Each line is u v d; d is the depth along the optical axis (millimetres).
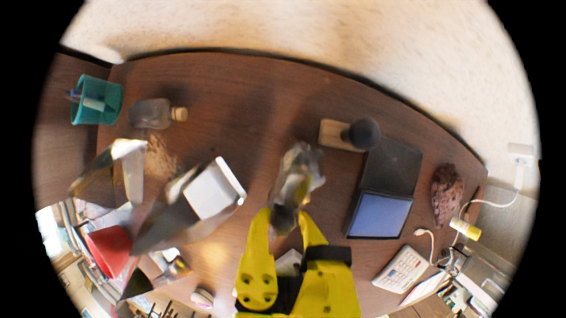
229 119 174
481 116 96
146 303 1153
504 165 121
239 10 102
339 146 163
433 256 223
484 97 65
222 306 213
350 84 174
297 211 190
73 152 105
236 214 188
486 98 63
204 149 177
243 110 174
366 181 186
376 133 112
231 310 214
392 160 184
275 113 176
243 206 187
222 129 175
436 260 227
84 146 141
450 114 157
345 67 179
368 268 209
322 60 179
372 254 205
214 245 193
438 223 169
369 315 237
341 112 178
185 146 176
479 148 179
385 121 181
